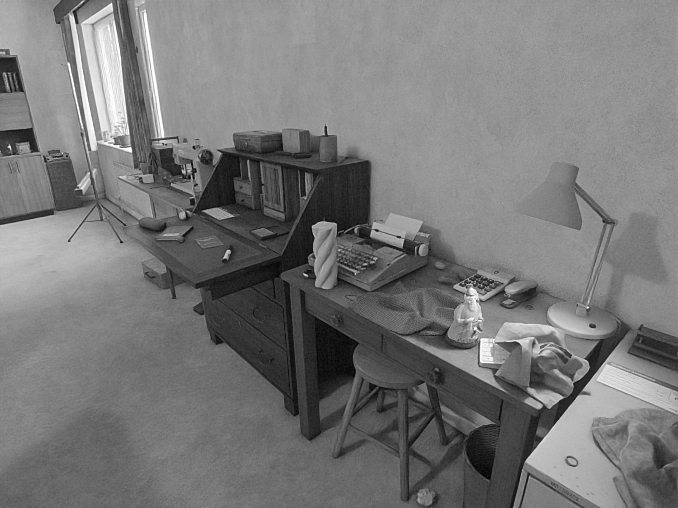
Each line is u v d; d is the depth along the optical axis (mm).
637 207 1022
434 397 1517
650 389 866
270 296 1664
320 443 1647
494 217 1336
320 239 1246
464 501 1342
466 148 1346
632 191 1022
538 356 844
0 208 4415
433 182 1481
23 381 2010
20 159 4423
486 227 1368
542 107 1134
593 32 991
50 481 1475
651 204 997
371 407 1829
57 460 1565
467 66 1267
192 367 2114
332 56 1689
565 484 667
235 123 2421
